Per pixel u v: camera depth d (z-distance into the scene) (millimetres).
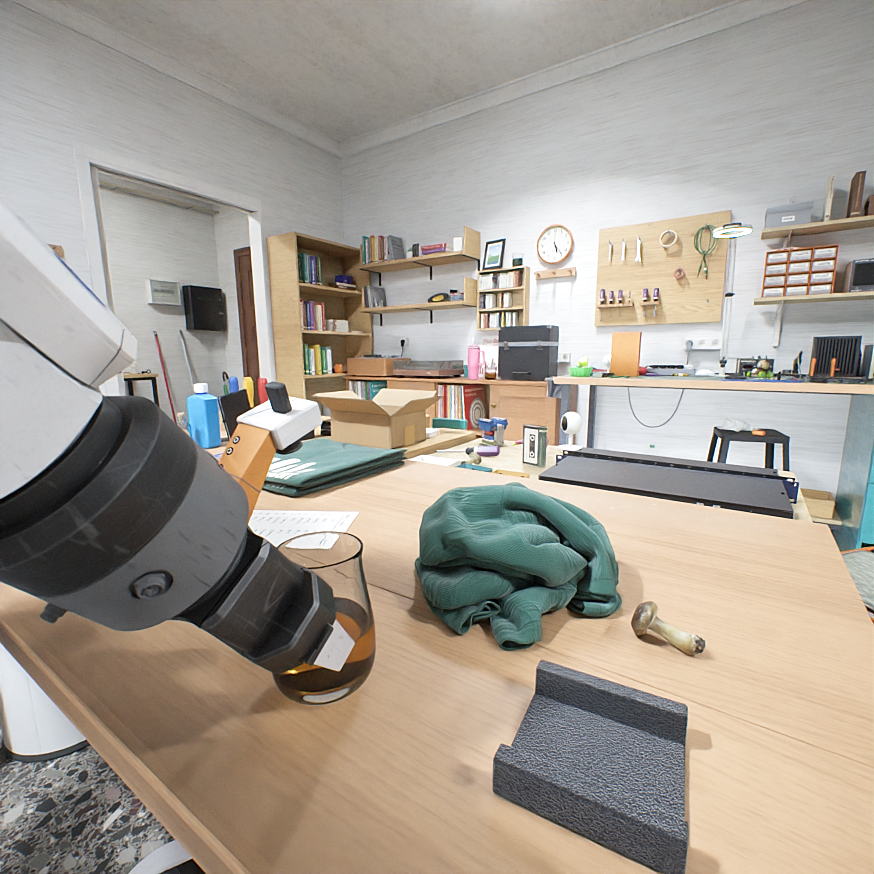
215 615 221
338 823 252
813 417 2469
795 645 402
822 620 439
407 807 261
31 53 2283
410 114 3432
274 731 314
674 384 2193
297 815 256
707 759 290
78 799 1081
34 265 132
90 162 2519
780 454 2574
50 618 194
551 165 3026
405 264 3566
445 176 3466
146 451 181
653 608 404
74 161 2464
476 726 317
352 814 257
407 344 3875
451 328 3637
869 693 345
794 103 2323
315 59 2784
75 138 2459
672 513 731
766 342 2533
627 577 525
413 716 326
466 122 3309
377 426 1327
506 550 428
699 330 2701
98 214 2609
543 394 2827
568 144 2948
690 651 384
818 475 2494
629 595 486
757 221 2476
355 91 3127
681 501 823
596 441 3135
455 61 2811
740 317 2582
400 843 241
